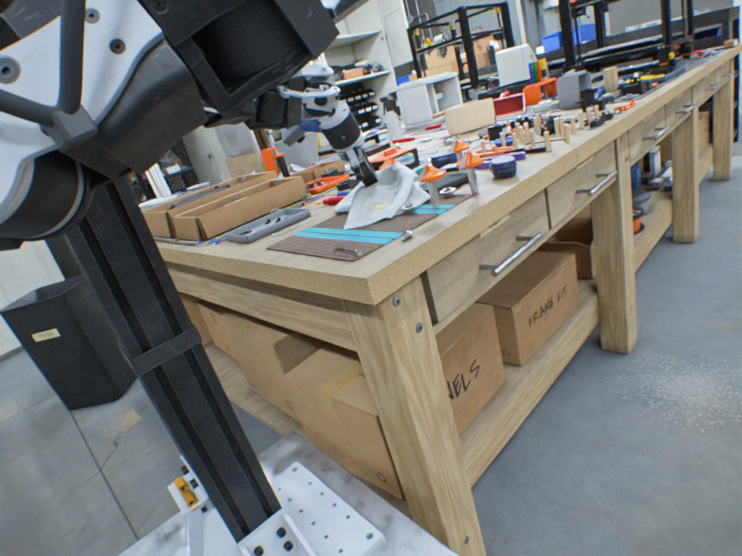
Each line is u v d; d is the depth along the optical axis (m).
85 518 1.336
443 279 0.693
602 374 1.354
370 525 0.526
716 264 1.748
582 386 1.331
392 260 0.547
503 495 1.060
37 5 0.157
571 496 1.007
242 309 0.991
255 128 0.602
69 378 1.951
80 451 1.692
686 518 0.882
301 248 0.694
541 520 0.973
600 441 1.127
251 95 0.213
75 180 0.210
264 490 0.480
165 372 0.397
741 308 1.452
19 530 1.350
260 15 0.195
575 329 1.295
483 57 4.011
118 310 0.366
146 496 1.368
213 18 0.183
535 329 1.179
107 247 0.354
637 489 0.975
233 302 1.012
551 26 5.774
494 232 0.781
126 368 2.103
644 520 0.905
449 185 0.794
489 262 0.779
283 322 0.866
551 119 1.075
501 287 1.207
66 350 1.889
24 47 0.153
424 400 0.685
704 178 2.686
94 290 0.353
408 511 0.841
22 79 0.153
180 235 1.039
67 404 2.012
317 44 0.216
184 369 0.408
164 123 0.199
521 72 2.206
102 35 0.160
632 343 1.420
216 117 0.556
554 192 0.929
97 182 0.229
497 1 4.929
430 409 0.697
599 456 1.086
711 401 1.139
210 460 0.445
